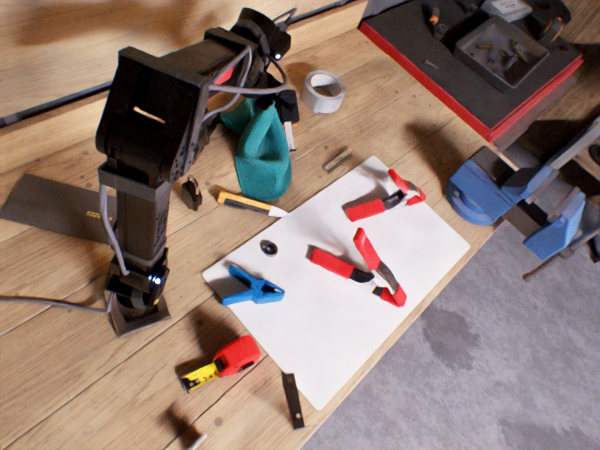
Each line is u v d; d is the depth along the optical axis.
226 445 0.689
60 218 0.799
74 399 0.667
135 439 0.661
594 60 2.317
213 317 0.787
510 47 1.573
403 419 1.699
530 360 1.995
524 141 2.788
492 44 1.508
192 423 0.694
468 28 1.567
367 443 1.618
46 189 0.821
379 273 0.827
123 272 0.624
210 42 0.585
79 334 0.714
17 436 0.627
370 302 0.886
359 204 1.011
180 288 0.798
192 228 0.867
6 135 0.764
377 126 1.171
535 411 1.871
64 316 0.722
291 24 1.147
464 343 1.947
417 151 1.163
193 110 0.448
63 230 0.789
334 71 1.240
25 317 0.706
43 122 0.797
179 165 0.484
